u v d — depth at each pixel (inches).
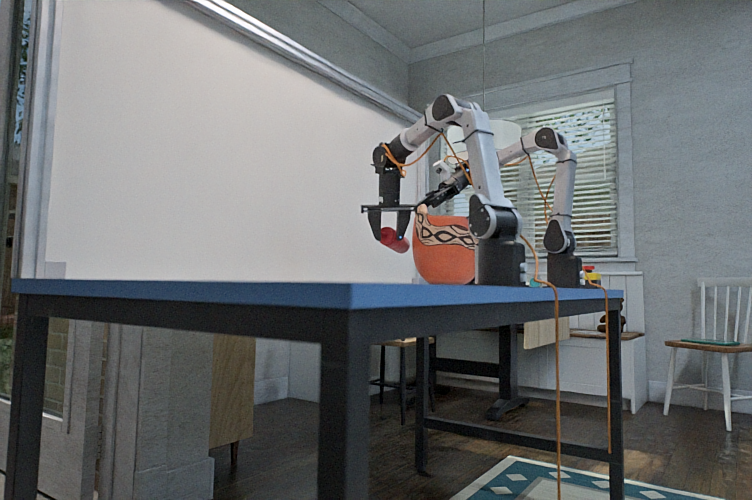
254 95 59.72
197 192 52.89
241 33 58.24
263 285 23.71
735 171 135.17
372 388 144.25
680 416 125.13
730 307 133.46
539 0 160.00
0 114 91.84
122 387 66.81
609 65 153.68
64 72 42.66
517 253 38.50
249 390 87.22
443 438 103.47
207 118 54.22
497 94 174.62
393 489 76.94
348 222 73.52
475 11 166.97
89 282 32.52
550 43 166.38
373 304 22.03
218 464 86.34
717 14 140.33
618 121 151.93
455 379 158.56
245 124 58.46
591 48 158.83
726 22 138.98
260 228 59.78
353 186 74.78
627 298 146.43
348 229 73.46
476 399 140.41
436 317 27.44
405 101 194.95
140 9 48.41
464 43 183.29
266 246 60.45
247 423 86.62
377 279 78.99
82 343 69.32
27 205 38.68
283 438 101.63
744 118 134.96
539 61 168.00
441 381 161.23
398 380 155.11
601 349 132.74
